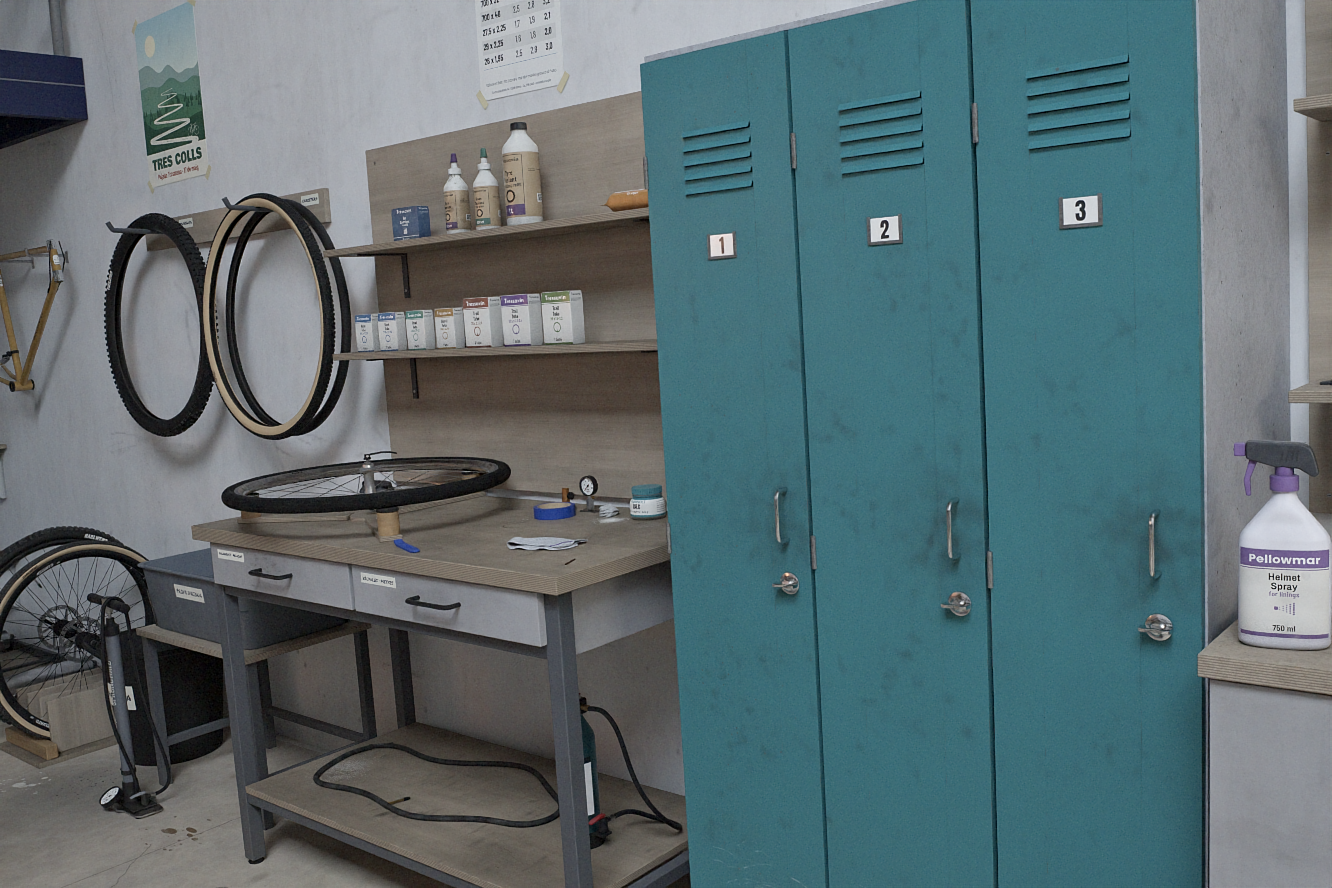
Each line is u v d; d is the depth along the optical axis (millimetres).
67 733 3999
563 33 2857
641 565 2362
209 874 3058
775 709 2074
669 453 2155
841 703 1985
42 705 3995
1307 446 1470
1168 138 1544
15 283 5015
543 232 2811
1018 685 1777
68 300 4711
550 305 2756
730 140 1981
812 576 1996
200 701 3888
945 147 1744
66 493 4943
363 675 3552
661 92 2064
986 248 1723
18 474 5240
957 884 1885
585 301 2896
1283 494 1485
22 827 3417
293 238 3671
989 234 1718
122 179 4313
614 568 2302
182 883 3014
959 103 1721
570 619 2256
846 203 1861
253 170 3765
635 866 2501
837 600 1964
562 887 2428
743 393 2034
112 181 4363
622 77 2758
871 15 1792
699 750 2199
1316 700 1428
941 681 1859
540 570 2241
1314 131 1856
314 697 3920
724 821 2182
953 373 1781
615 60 2765
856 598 1940
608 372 2877
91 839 3311
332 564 2652
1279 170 1852
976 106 1702
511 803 2864
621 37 2745
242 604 3276
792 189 1923
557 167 2900
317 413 3524
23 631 5429
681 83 2035
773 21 2481
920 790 1908
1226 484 1658
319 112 3509
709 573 2131
